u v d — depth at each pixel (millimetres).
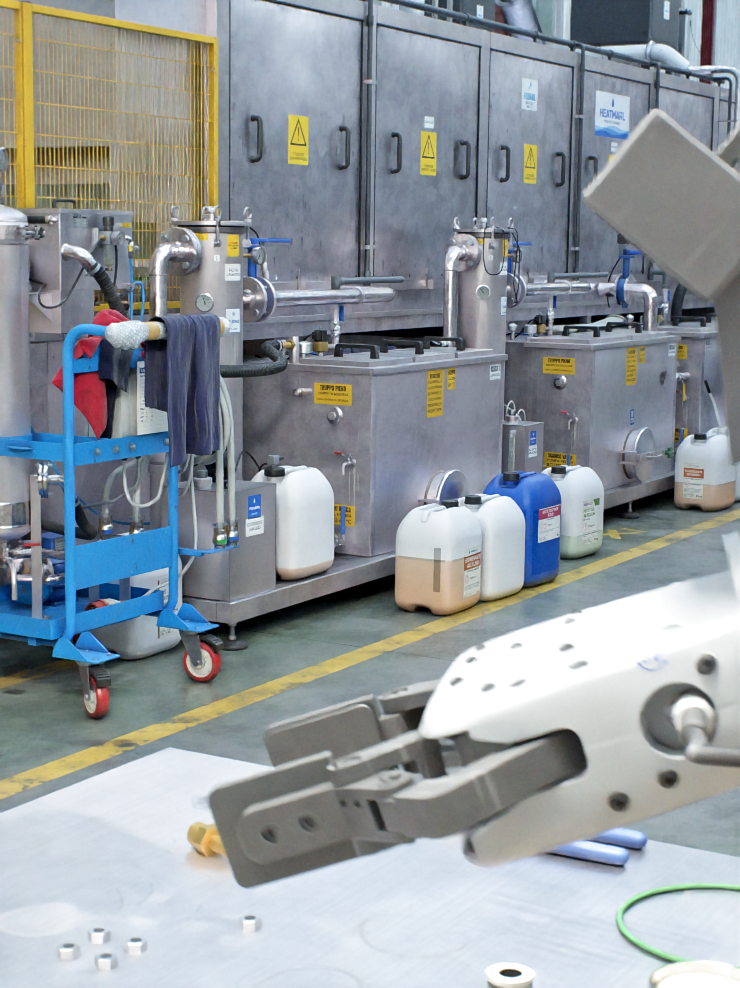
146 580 5604
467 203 8296
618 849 1290
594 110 9448
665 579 7128
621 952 1134
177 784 1472
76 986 1072
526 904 1215
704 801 4281
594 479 7625
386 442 6669
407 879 1259
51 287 5436
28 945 1134
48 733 4797
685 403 9617
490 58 8358
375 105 7494
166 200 6386
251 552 5873
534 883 1255
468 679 525
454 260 7639
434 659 5706
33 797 4246
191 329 5018
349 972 1098
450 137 8097
